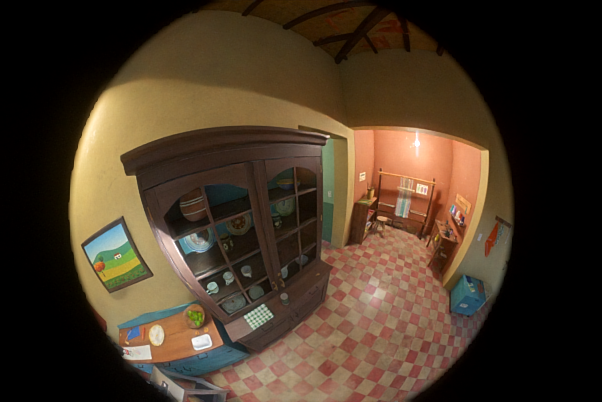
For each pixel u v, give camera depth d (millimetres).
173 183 383
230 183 570
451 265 921
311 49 837
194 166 431
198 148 410
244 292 771
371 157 3003
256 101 785
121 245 298
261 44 502
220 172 522
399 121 1119
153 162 286
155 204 337
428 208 2112
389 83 884
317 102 1214
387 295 1407
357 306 1411
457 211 1128
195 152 416
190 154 403
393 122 1199
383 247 2496
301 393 350
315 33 543
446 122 509
